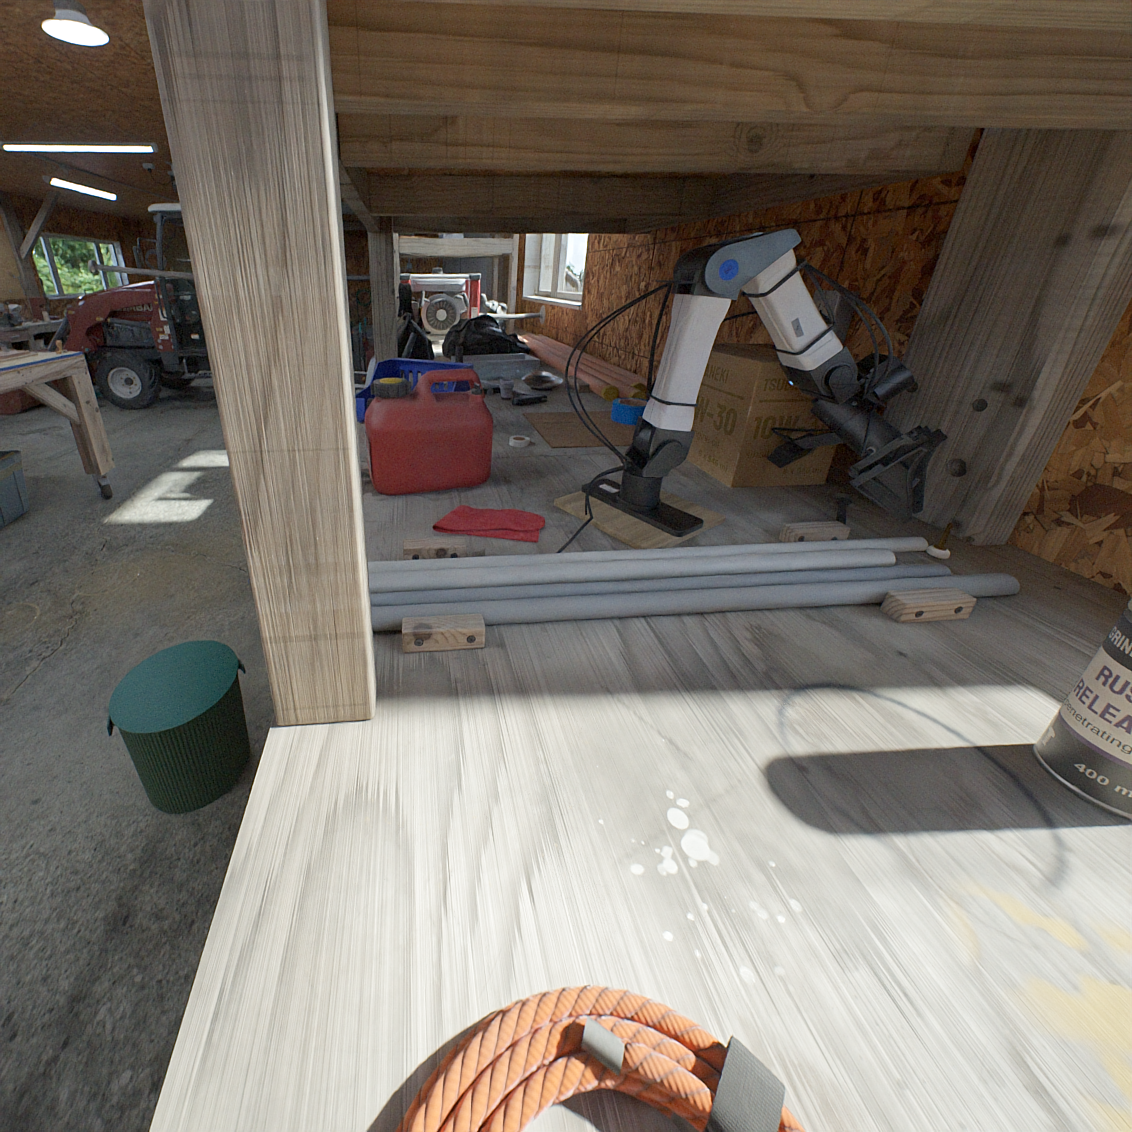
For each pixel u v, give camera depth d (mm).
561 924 292
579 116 463
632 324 1882
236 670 1320
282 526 346
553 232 1689
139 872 1154
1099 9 279
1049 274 615
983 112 463
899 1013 256
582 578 603
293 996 263
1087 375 618
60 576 2301
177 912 1081
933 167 700
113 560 2430
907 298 847
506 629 537
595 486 850
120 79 2949
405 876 315
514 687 461
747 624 543
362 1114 226
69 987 967
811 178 921
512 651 505
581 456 1054
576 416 1342
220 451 3955
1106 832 339
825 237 1008
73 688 1672
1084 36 446
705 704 442
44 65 2753
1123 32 447
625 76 429
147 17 236
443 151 642
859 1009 258
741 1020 254
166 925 1059
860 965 274
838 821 347
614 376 1683
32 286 7173
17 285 6939
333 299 291
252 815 351
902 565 654
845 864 321
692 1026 237
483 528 741
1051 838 336
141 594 2169
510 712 434
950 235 726
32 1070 866
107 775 1379
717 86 437
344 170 696
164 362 5183
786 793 366
